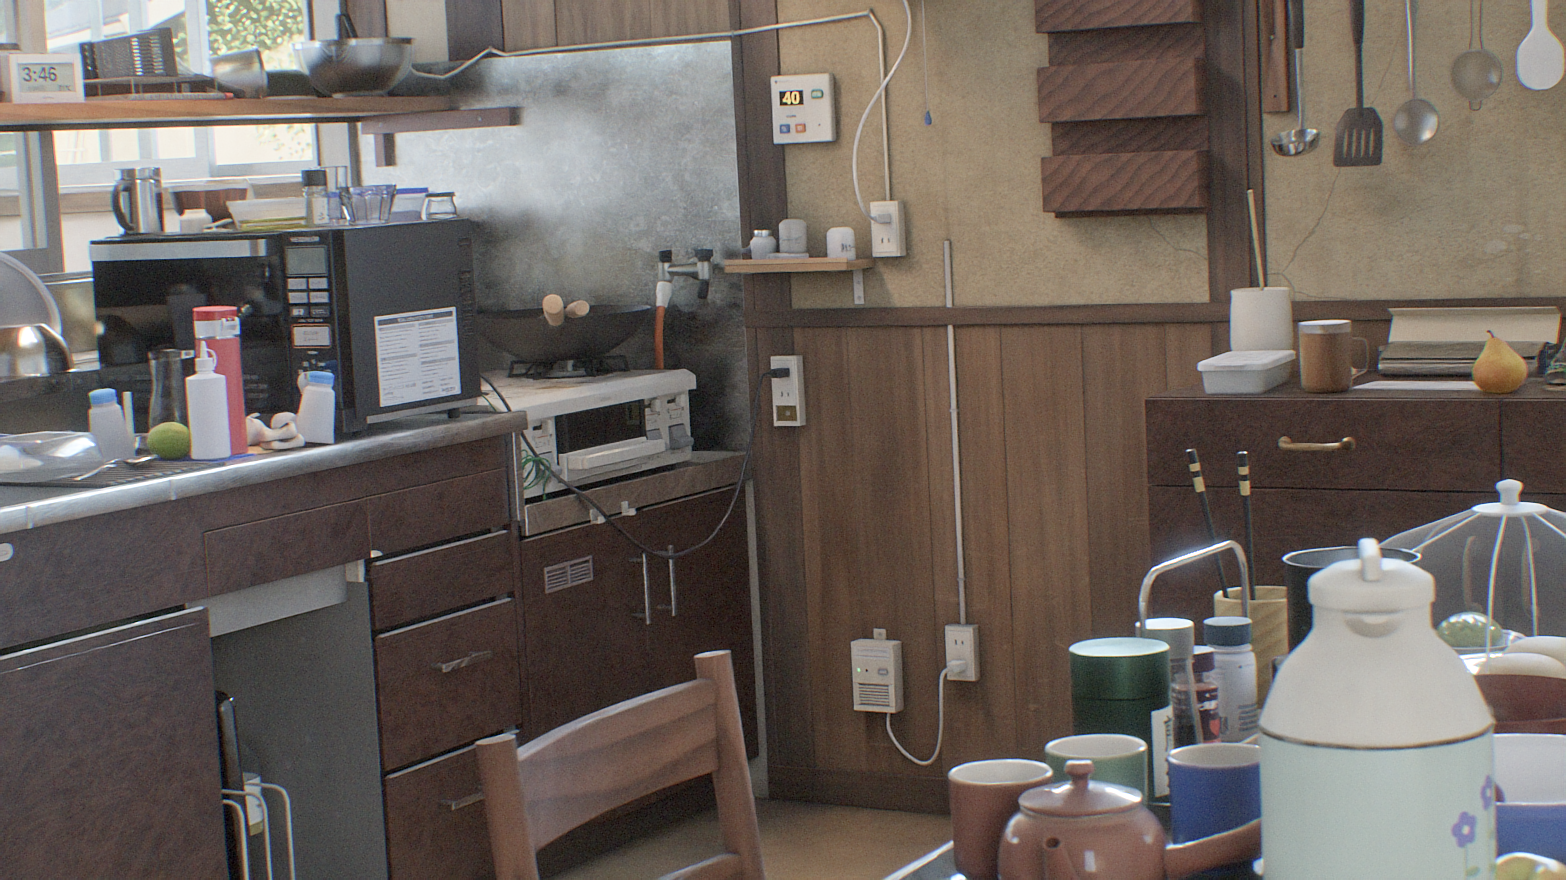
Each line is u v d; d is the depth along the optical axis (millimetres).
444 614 4482
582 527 4749
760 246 5066
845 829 5020
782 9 5067
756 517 5224
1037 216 4855
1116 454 4833
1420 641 1556
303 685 4333
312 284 4247
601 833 4932
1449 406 4045
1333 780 1537
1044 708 4966
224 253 4286
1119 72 4675
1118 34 4721
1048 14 4729
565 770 2098
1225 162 4658
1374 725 1529
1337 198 4571
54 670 3661
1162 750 2093
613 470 4931
